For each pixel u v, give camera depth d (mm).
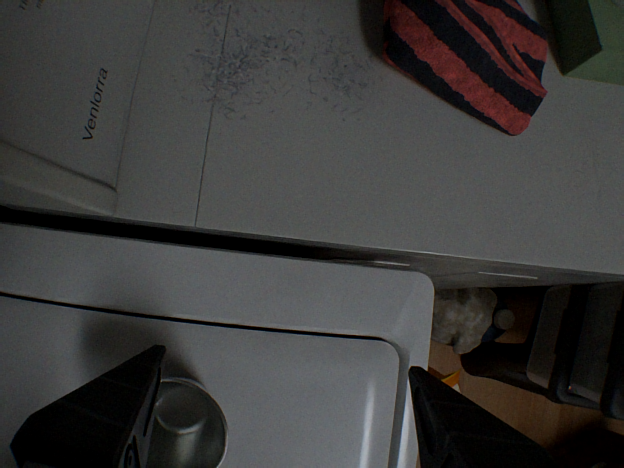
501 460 107
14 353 354
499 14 397
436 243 418
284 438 380
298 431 383
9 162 260
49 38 286
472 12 388
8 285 361
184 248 391
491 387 1364
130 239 388
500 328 1125
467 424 123
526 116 423
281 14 423
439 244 418
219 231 405
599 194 454
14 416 346
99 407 109
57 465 89
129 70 389
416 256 448
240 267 394
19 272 364
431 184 424
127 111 391
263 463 375
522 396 1377
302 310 398
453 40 384
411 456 396
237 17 416
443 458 119
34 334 359
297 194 404
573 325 915
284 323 394
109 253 379
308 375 390
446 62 393
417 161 425
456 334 1145
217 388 377
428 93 435
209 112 401
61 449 90
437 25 380
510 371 1313
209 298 387
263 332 394
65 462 89
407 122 428
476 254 422
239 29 415
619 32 407
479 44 389
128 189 383
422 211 419
